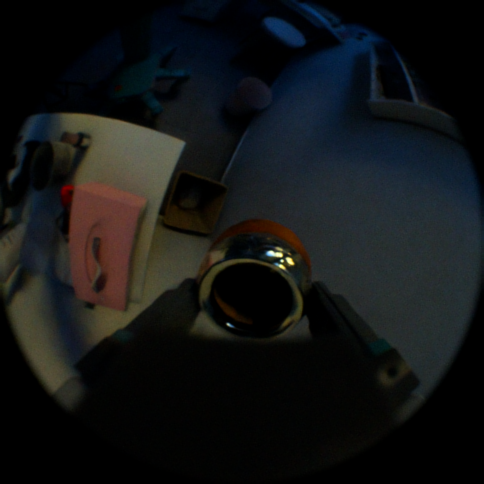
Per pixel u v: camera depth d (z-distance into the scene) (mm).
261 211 594
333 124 361
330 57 322
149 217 236
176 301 76
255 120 873
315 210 391
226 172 1014
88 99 330
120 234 164
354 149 299
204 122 852
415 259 153
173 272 497
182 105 727
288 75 658
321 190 384
